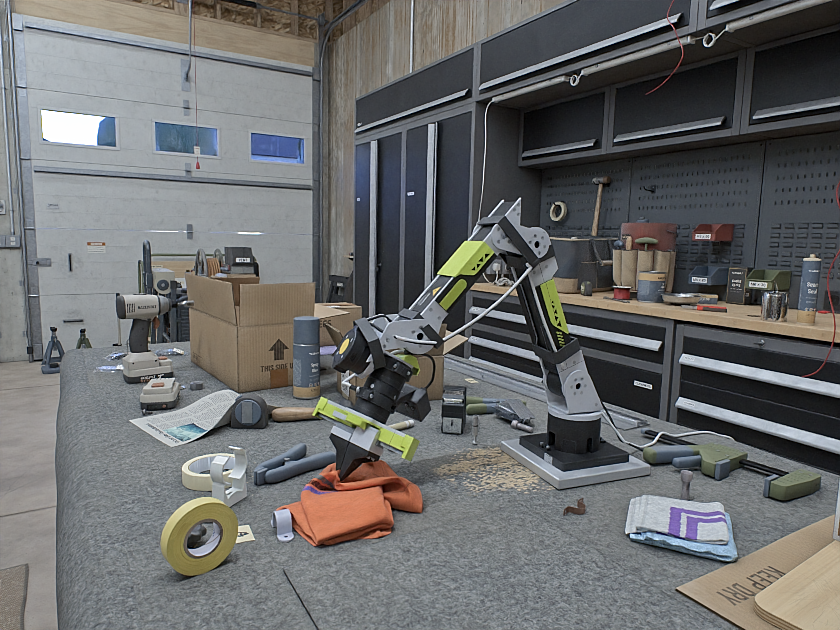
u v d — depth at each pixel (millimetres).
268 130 6170
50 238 5278
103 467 988
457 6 4343
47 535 2288
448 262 948
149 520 811
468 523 811
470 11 4210
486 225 951
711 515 808
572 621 607
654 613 623
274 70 6125
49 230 5267
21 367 5077
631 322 2400
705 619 614
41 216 5223
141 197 5621
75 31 5163
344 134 6199
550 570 699
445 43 4501
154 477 954
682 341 2199
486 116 3282
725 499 918
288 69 6169
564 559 723
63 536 822
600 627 598
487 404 1340
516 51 2925
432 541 761
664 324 2263
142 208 5637
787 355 1878
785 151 2339
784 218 2354
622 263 2625
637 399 2389
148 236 5694
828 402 1782
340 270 6458
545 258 947
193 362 1800
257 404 1194
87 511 834
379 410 866
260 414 1196
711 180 2613
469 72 3269
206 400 1328
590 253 2824
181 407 1341
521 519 826
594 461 987
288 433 1180
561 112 3118
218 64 5838
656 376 2306
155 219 5708
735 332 2033
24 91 5049
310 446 1110
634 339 2370
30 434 3416
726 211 2560
